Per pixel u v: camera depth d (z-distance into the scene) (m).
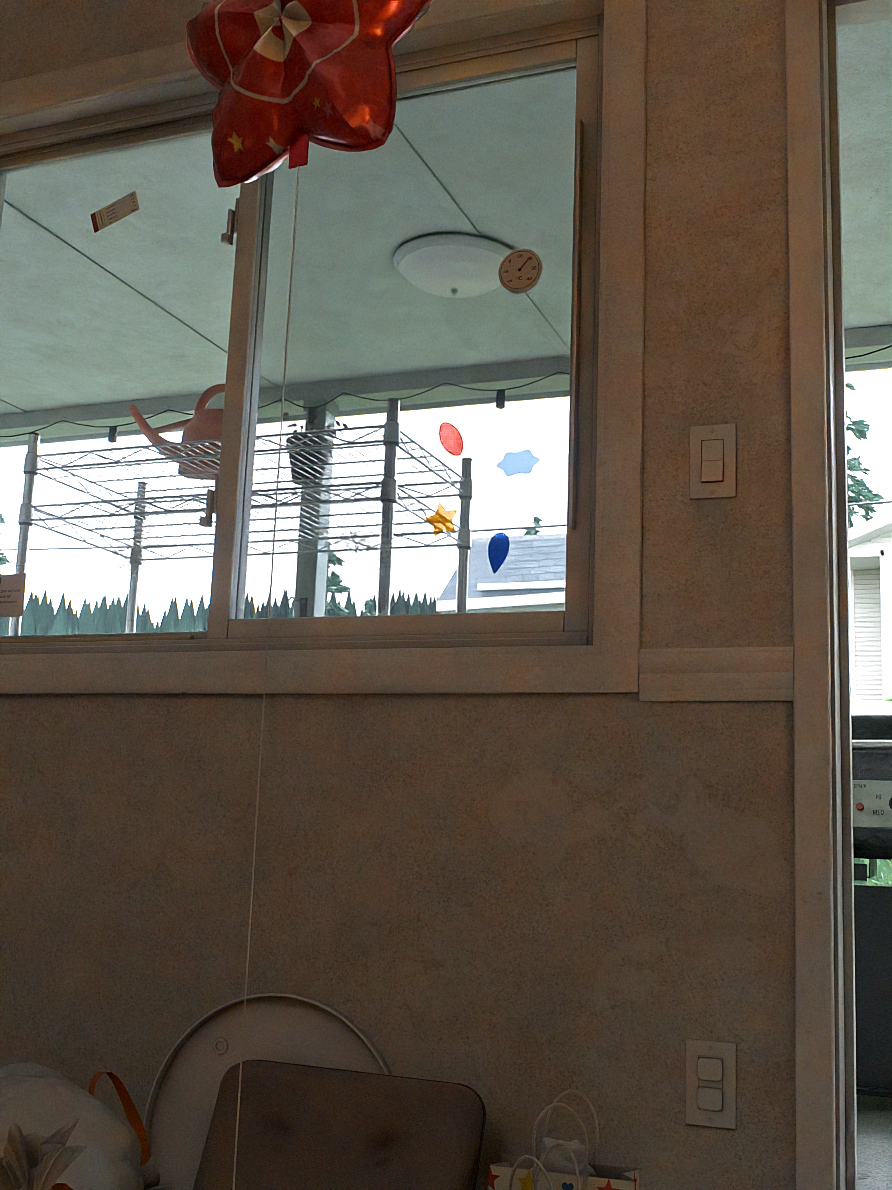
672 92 2.073
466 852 1.969
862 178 3.344
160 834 2.172
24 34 2.632
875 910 3.443
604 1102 1.827
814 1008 1.727
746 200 1.994
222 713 2.170
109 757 2.237
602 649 1.934
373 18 1.672
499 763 1.976
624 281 2.027
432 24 2.257
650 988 1.832
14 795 2.296
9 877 2.269
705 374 1.967
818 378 1.880
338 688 2.079
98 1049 2.141
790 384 1.895
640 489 1.958
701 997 1.805
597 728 1.929
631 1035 1.830
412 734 2.037
